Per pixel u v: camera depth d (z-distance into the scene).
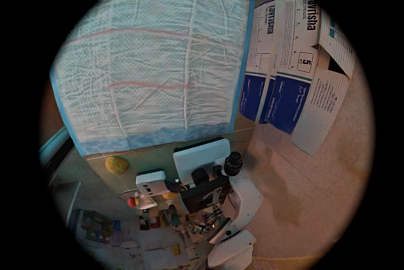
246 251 0.113
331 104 0.117
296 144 0.205
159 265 1.252
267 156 0.425
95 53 0.111
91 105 0.158
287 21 0.131
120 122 0.212
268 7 0.136
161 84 0.218
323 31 0.073
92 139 0.192
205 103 0.293
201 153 0.316
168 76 0.215
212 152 0.330
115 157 0.240
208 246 1.845
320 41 0.086
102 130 0.198
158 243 1.744
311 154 0.170
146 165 0.320
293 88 0.190
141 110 0.227
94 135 0.191
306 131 0.178
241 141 0.465
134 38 0.136
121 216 1.795
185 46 0.191
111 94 0.171
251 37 0.228
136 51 0.155
